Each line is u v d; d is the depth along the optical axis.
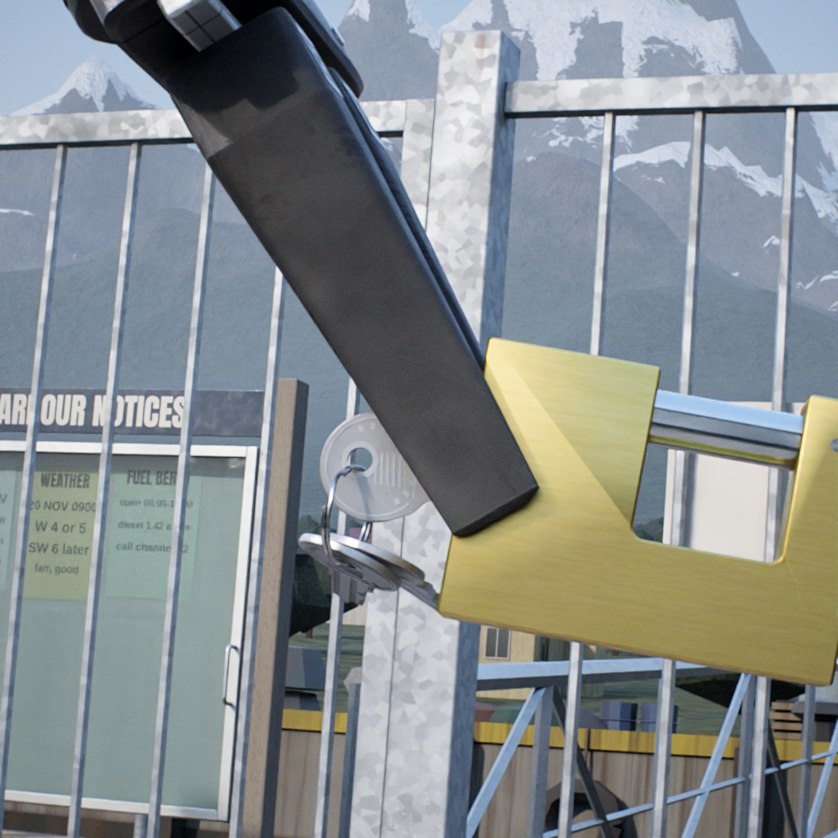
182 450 2.800
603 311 2.655
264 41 0.476
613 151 2.685
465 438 0.475
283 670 4.722
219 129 0.475
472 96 2.715
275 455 4.755
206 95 0.476
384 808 2.601
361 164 0.475
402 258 0.476
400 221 0.477
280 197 0.475
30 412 2.881
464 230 2.689
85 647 2.799
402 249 0.476
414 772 2.596
